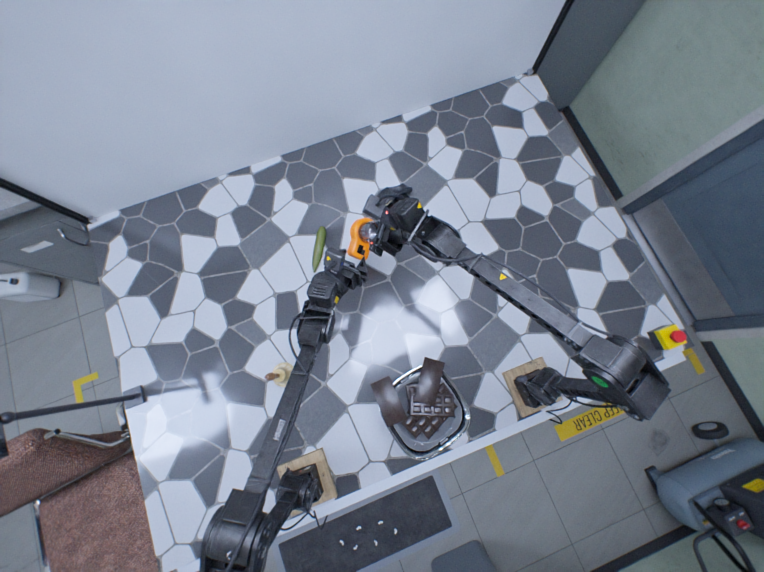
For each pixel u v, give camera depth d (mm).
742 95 1344
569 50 1660
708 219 1669
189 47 781
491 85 1313
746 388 1779
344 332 1103
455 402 953
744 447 1578
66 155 922
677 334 1023
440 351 1089
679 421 1838
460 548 1679
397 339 1098
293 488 806
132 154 999
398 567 1686
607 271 1149
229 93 930
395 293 1131
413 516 1727
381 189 1215
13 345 1925
